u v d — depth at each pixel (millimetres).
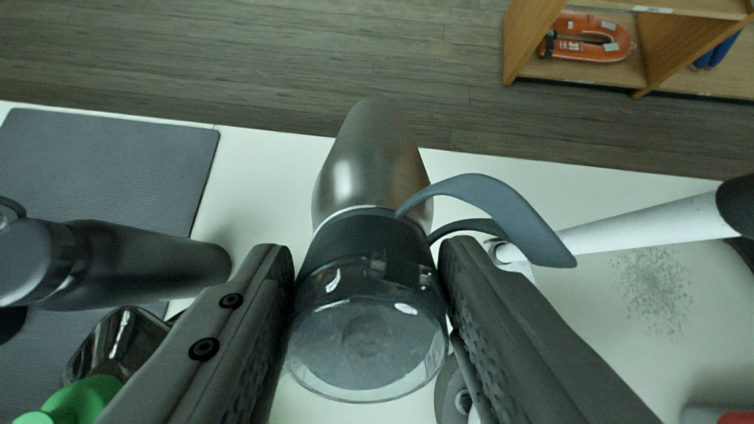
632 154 1431
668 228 112
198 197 409
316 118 1485
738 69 1453
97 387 124
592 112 1497
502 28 1651
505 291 64
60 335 359
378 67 1574
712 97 1489
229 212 408
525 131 1465
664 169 1408
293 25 1655
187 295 320
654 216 117
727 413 296
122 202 407
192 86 1538
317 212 121
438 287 84
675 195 416
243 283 68
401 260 74
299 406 342
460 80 1551
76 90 1530
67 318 364
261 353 66
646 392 346
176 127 441
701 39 1192
